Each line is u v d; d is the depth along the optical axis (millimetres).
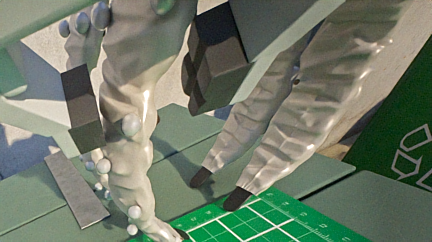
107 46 59
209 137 228
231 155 157
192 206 170
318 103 111
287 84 124
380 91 800
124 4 52
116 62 59
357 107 814
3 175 490
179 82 495
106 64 66
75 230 188
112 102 64
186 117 263
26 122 50
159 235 110
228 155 159
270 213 145
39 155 489
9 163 477
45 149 485
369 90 772
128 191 83
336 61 100
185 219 161
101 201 203
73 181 234
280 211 144
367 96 791
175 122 262
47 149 487
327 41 100
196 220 157
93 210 195
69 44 89
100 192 213
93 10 58
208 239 145
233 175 180
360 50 93
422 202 126
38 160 496
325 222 131
